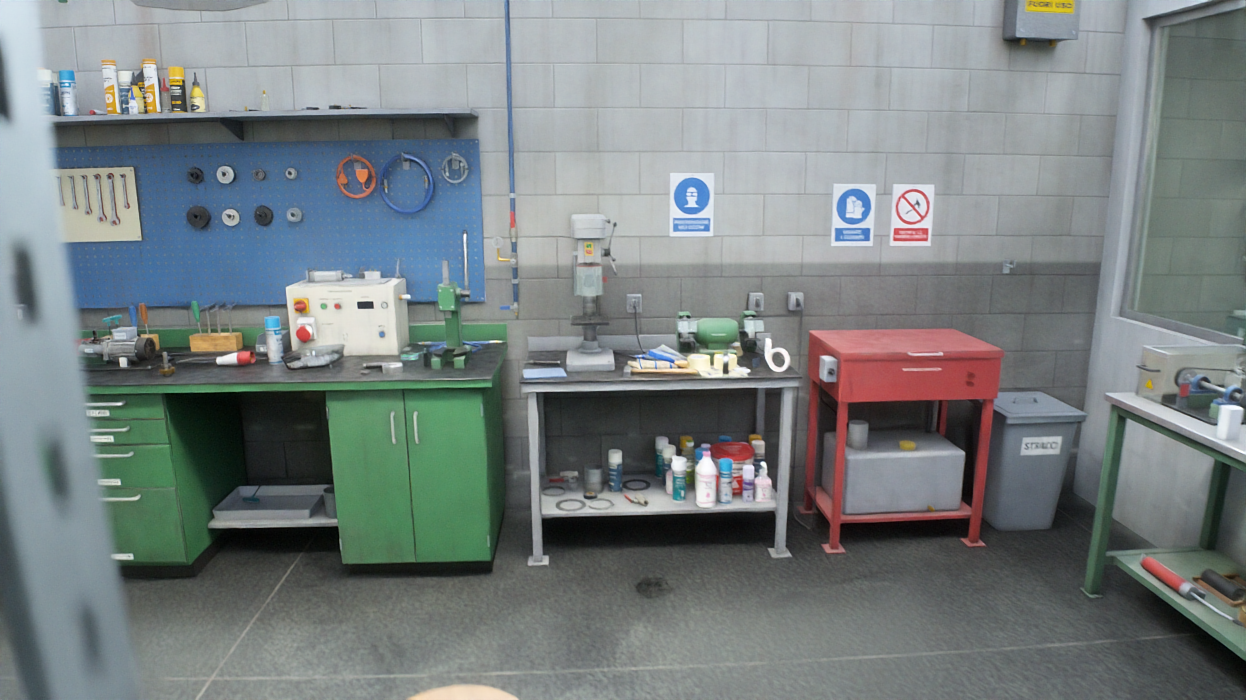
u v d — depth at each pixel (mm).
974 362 3458
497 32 3576
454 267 3776
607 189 3764
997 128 3812
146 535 3254
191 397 3371
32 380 191
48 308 198
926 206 3874
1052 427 3656
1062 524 3868
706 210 3812
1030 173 3871
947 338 3699
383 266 3754
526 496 4080
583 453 4048
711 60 3662
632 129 3710
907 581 3345
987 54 3730
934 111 3776
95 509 217
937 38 3700
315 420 3923
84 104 3523
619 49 3626
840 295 3949
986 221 3912
